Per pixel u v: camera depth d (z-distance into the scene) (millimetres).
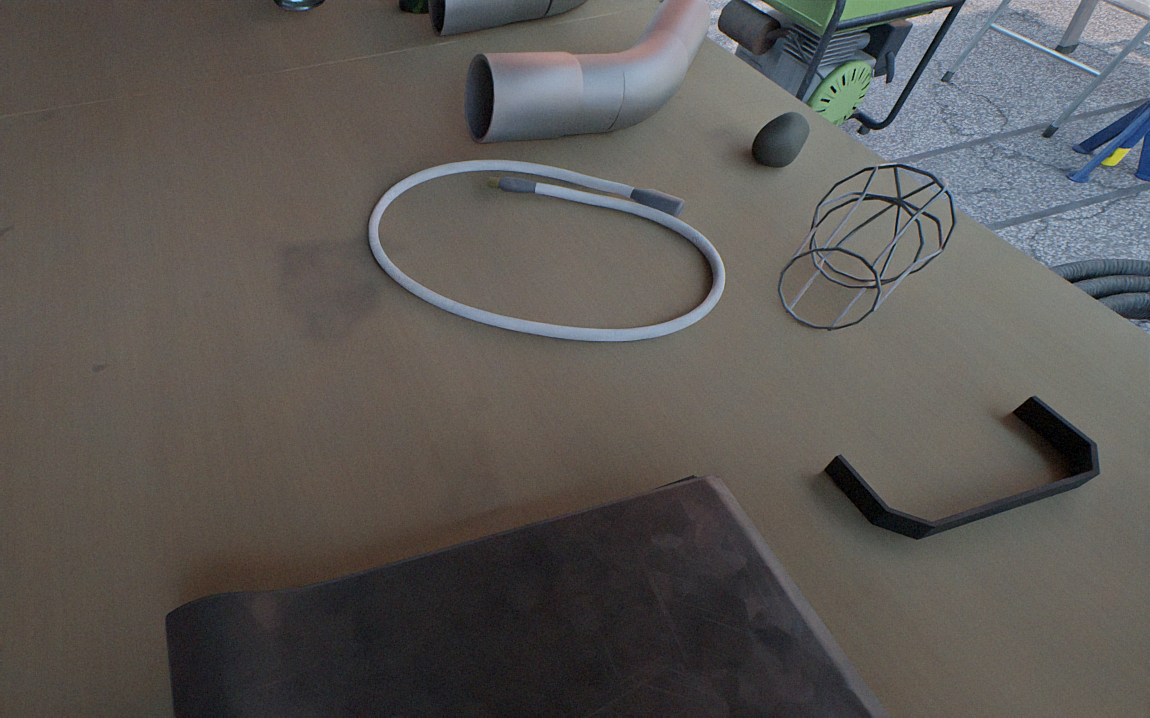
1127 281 1536
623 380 349
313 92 552
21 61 599
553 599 254
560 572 261
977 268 395
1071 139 1997
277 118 527
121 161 494
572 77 444
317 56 592
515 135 461
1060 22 2452
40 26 643
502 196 454
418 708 232
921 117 2107
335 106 536
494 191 457
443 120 518
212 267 416
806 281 393
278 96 549
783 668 236
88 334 382
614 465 317
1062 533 289
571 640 245
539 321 378
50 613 279
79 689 260
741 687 233
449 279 402
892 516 285
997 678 253
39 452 331
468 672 239
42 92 563
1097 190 1843
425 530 298
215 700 222
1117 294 1546
